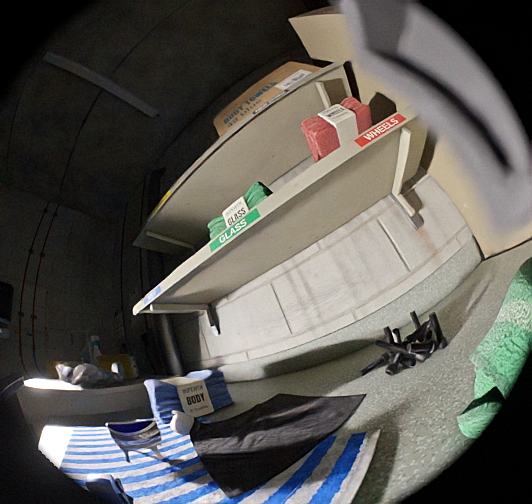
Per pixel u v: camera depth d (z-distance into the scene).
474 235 0.239
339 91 0.387
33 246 0.909
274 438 0.137
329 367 0.362
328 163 0.263
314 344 0.449
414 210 0.385
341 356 0.396
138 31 0.450
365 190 0.370
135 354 1.078
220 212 0.735
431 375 0.100
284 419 0.188
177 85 1.081
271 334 0.555
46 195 1.141
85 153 1.149
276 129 0.481
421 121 0.197
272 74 0.466
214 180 0.583
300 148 0.574
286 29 0.777
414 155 0.295
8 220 0.602
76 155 1.095
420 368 0.131
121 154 1.408
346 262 0.482
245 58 1.029
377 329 0.365
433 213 0.345
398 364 0.184
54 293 1.001
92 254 1.628
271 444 0.124
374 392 0.154
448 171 0.259
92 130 1.013
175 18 0.477
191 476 0.066
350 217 0.472
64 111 0.655
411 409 0.076
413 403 0.082
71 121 0.788
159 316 0.776
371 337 0.367
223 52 0.926
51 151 0.846
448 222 0.310
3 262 0.483
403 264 0.383
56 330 0.849
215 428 0.195
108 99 0.867
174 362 0.673
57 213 1.288
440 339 0.134
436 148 0.259
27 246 0.831
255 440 0.141
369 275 0.435
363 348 0.366
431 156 0.299
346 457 0.061
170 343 0.721
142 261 1.242
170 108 1.255
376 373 0.204
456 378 0.060
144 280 1.154
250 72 1.177
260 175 0.634
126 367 0.582
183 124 1.459
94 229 1.783
